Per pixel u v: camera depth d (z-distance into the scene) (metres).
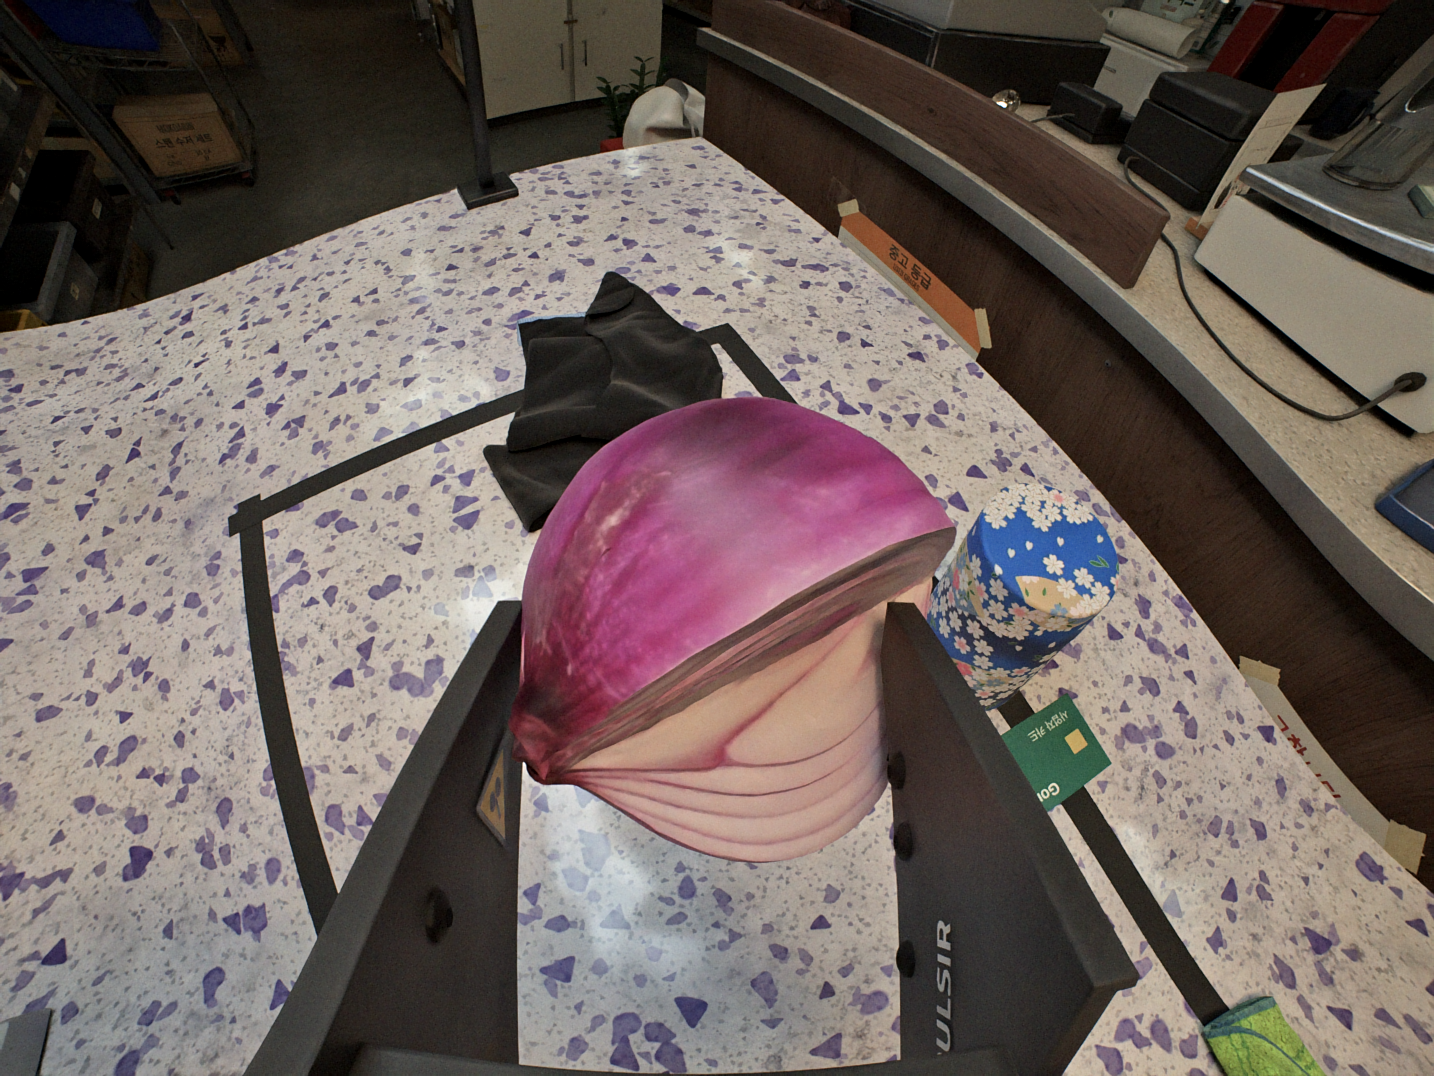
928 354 0.552
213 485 0.429
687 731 0.096
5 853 0.283
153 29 1.984
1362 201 0.470
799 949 0.306
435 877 0.062
